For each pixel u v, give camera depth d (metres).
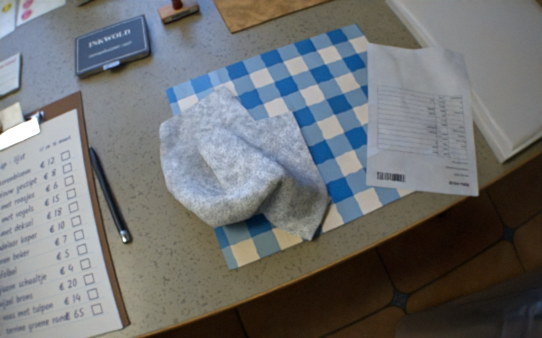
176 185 0.428
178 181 0.432
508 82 0.496
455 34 0.529
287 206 0.421
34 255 0.432
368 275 1.141
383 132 0.487
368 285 1.129
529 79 0.498
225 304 0.414
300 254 0.434
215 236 0.444
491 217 1.191
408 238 1.179
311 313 1.104
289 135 0.483
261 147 0.468
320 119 0.495
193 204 0.410
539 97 0.486
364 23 0.559
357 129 0.489
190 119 0.496
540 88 0.492
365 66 0.526
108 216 0.456
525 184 1.229
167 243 0.442
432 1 0.555
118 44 0.541
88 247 0.437
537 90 0.490
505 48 0.520
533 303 0.419
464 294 1.098
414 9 0.547
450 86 0.503
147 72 0.535
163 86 0.524
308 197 0.431
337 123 0.492
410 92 0.509
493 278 1.110
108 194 0.457
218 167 0.437
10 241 0.439
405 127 0.488
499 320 0.490
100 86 0.529
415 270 1.139
